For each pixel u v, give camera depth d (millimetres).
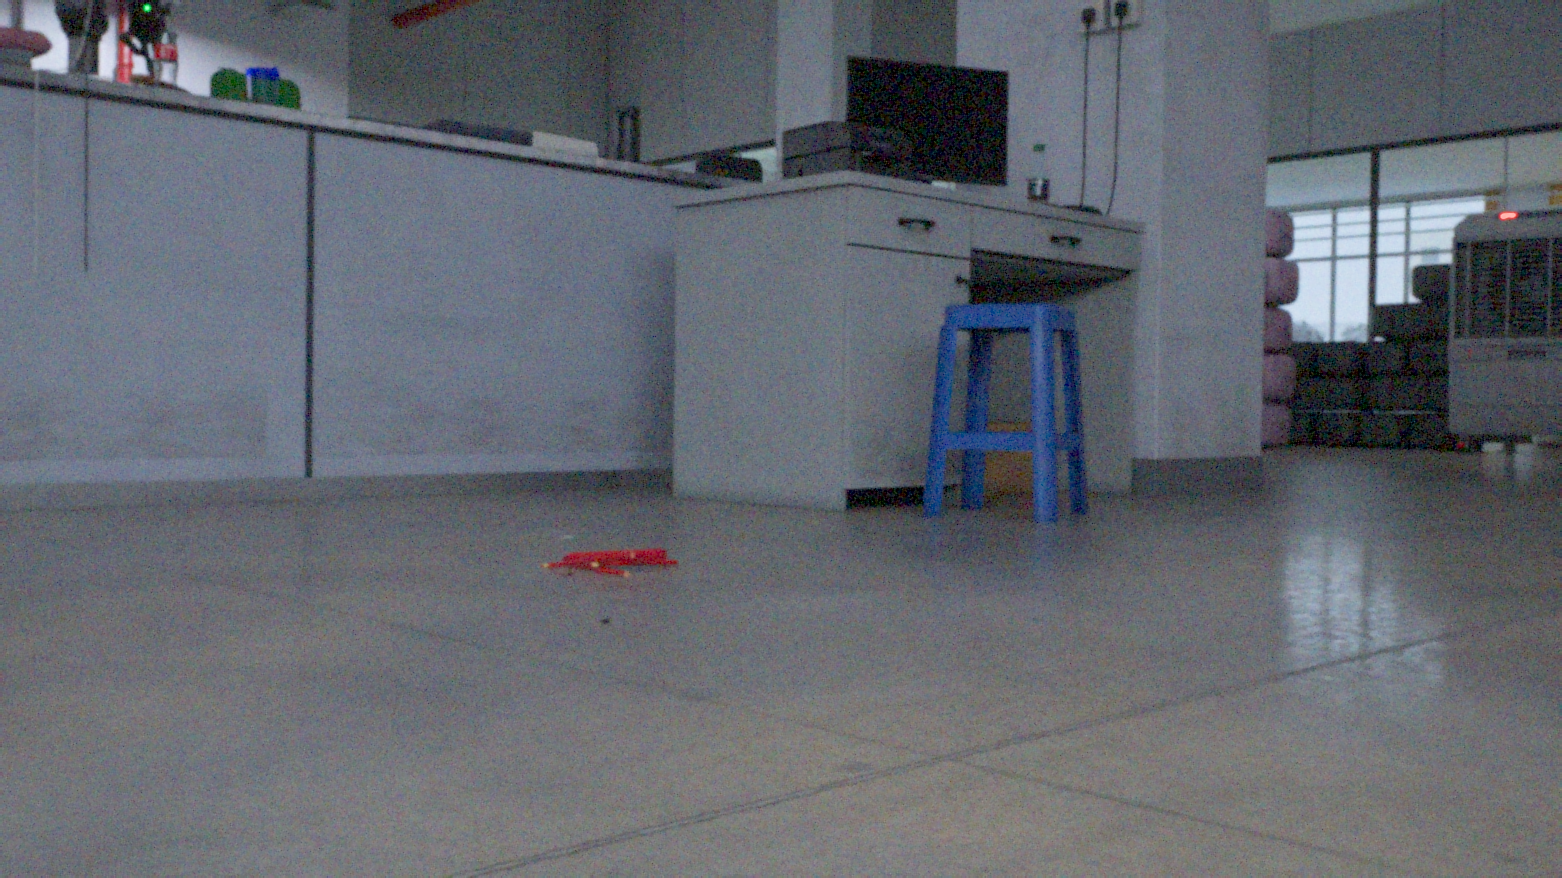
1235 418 4425
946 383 3174
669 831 814
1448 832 835
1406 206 13233
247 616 1588
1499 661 1418
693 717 1111
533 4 14752
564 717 1104
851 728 1081
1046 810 868
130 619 1555
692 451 3660
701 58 14338
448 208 3683
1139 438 4161
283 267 3387
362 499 3461
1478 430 8689
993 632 1554
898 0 13429
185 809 843
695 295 3650
